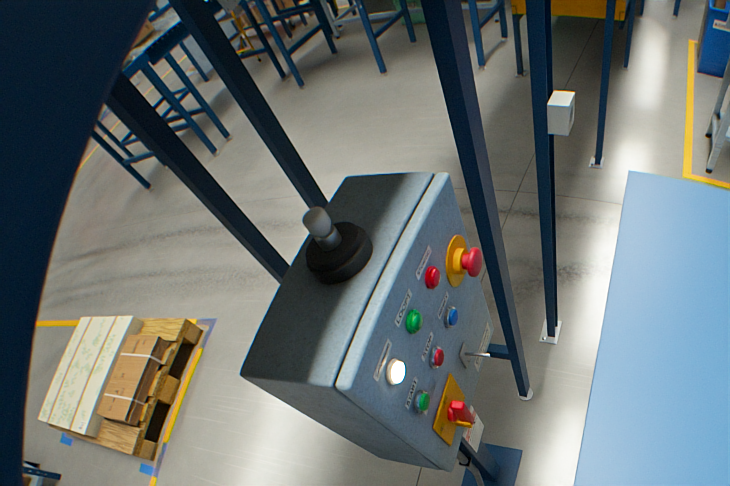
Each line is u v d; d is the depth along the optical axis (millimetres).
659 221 681
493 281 811
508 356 1191
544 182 800
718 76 2033
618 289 647
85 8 55
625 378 613
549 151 753
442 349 500
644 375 614
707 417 600
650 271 655
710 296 645
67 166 78
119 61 76
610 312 637
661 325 632
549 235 985
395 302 350
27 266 78
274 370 317
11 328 79
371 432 467
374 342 334
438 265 417
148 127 371
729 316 637
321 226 283
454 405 544
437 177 362
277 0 2193
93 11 58
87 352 1393
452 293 481
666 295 645
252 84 538
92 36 62
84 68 66
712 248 668
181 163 462
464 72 357
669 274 654
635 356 621
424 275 392
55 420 1315
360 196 360
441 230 395
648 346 624
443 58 326
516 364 1216
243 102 550
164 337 1468
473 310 578
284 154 727
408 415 446
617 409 603
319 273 317
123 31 70
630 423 599
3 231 66
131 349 1379
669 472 584
